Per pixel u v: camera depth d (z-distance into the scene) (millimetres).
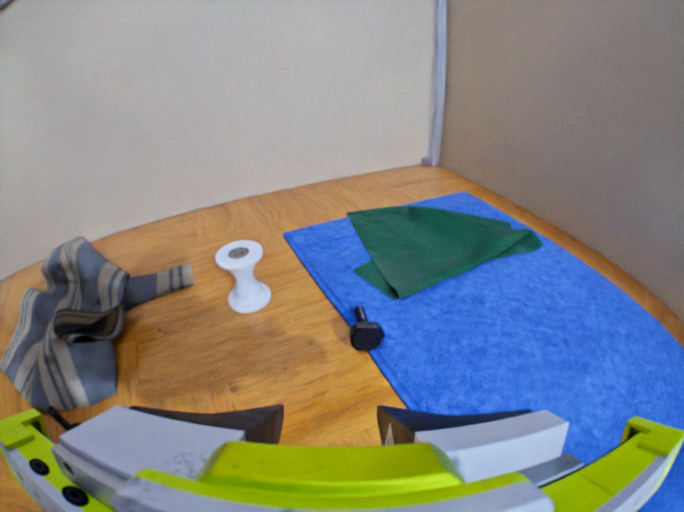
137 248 425
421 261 379
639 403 176
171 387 234
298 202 539
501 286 339
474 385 235
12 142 258
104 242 444
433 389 235
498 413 76
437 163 706
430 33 545
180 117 436
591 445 163
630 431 53
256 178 555
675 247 256
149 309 315
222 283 357
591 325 275
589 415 188
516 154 507
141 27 319
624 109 283
